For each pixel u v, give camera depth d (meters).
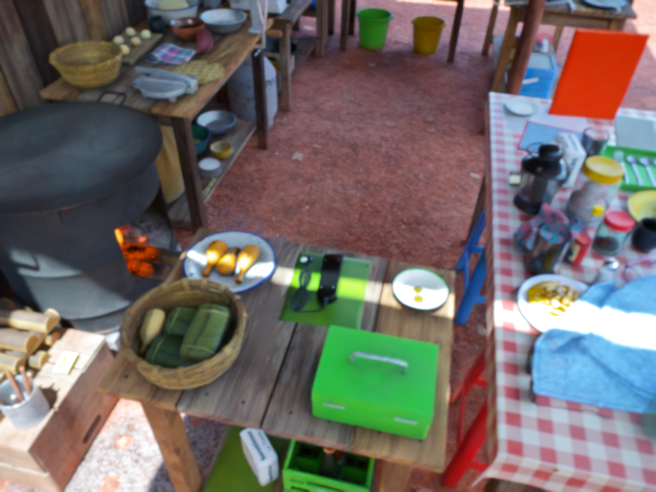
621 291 1.207
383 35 4.254
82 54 2.097
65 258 1.556
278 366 1.079
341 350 1.004
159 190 1.927
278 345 1.119
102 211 1.521
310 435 0.967
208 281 1.120
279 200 2.733
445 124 3.401
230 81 3.025
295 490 1.421
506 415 1.006
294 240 2.496
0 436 1.420
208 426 1.767
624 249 1.381
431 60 4.191
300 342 1.127
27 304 1.740
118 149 1.647
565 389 1.048
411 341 1.024
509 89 2.972
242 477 1.481
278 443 1.560
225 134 2.927
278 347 1.115
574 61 1.801
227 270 1.244
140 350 1.057
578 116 1.929
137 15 2.674
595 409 1.020
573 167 1.533
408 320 1.181
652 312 1.159
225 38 2.445
